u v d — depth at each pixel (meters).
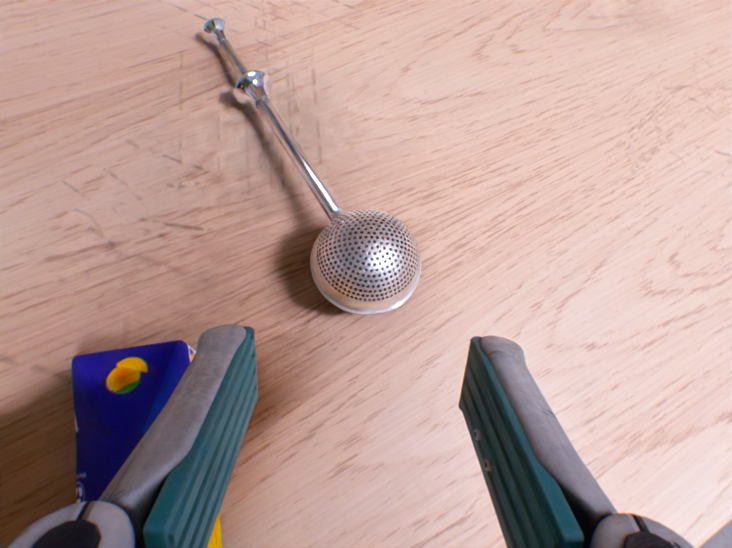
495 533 0.197
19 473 0.179
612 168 0.268
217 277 0.214
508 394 0.104
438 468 0.202
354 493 0.194
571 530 0.075
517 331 0.227
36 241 0.207
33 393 0.189
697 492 0.216
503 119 0.267
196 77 0.246
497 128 0.265
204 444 0.087
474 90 0.271
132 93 0.237
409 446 0.203
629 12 0.310
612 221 0.256
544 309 0.233
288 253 0.223
